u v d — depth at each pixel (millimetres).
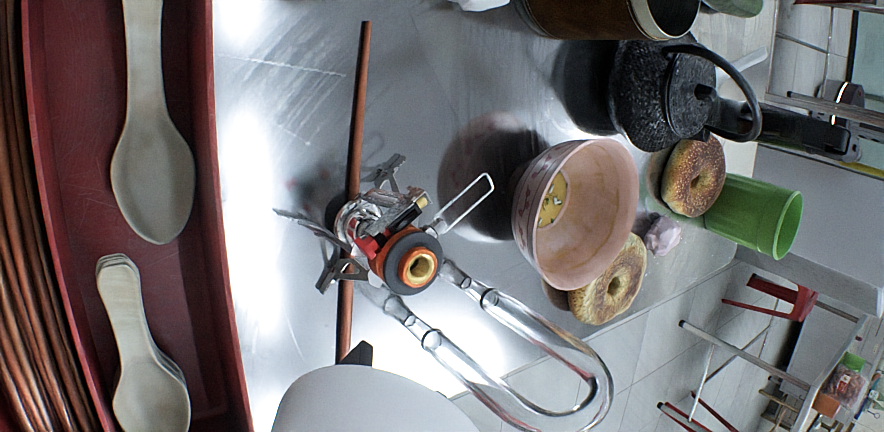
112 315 208
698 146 500
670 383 2535
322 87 293
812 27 2461
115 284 200
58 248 191
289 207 303
